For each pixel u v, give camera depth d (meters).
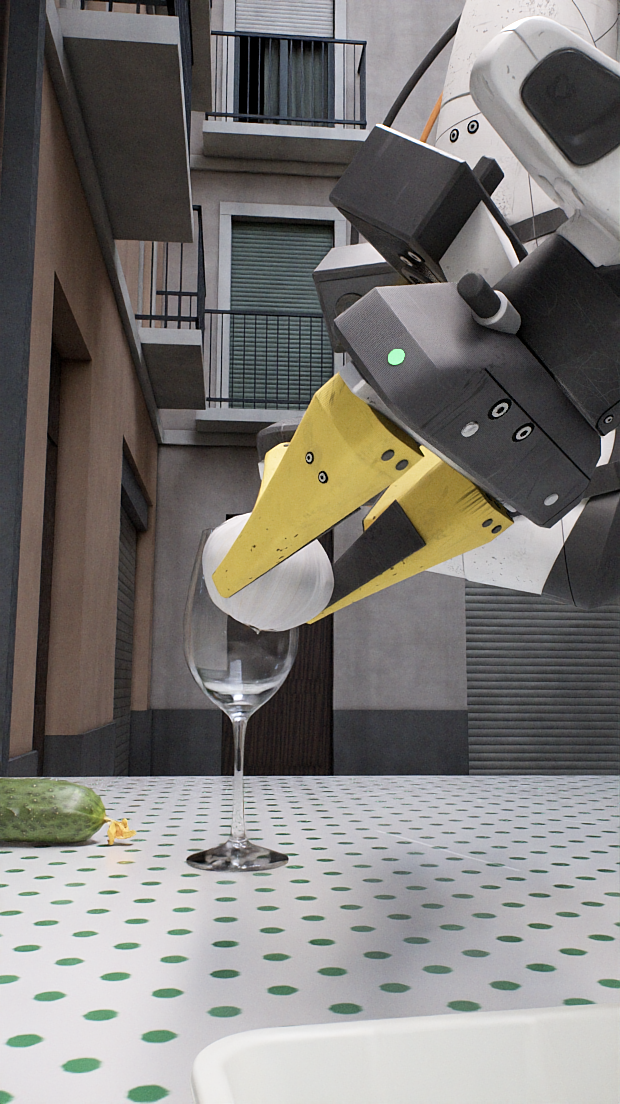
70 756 4.648
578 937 0.454
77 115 4.069
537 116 0.259
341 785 1.115
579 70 0.255
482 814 0.876
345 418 0.284
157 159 4.548
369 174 0.334
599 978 0.391
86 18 3.714
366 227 0.342
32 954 0.420
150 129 4.303
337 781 1.159
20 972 0.395
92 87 4.006
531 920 0.485
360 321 0.274
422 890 0.553
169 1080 0.289
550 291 0.287
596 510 0.577
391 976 0.391
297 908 0.507
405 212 0.321
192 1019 0.340
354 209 0.334
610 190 0.262
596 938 0.452
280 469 0.307
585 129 0.261
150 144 4.423
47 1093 0.280
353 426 0.281
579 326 0.282
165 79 3.949
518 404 0.284
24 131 2.870
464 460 0.295
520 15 0.567
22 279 2.802
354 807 0.919
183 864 0.628
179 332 7.034
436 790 1.069
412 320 0.270
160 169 4.636
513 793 1.045
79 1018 0.341
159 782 1.138
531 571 0.603
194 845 0.701
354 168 0.338
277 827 0.789
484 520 0.352
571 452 0.324
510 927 0.471
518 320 0.284
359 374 0.272
